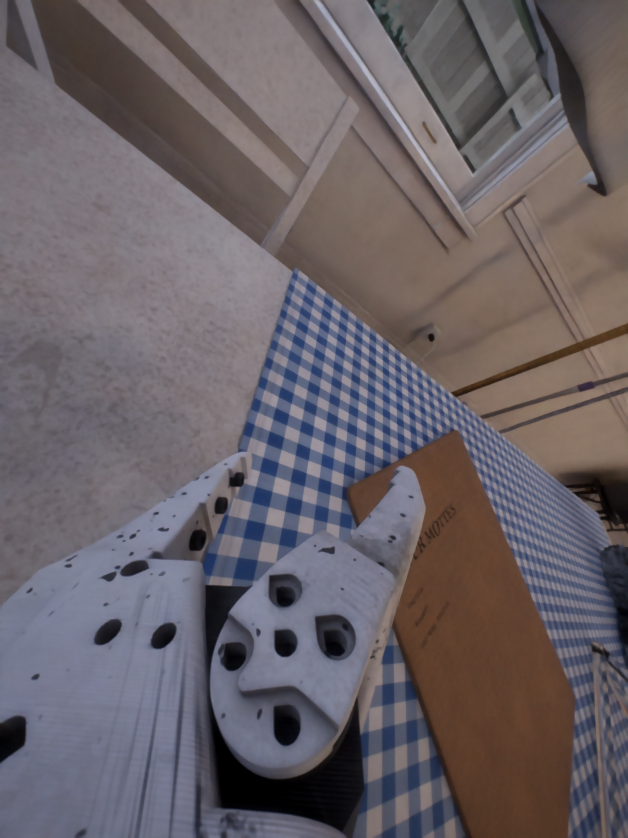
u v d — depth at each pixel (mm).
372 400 231
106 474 103
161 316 139
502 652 214
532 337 1387
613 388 1593
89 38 736
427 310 1338
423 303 1307
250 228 1106
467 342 1476
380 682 143
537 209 928
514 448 439
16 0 325
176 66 355
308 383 189
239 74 365
